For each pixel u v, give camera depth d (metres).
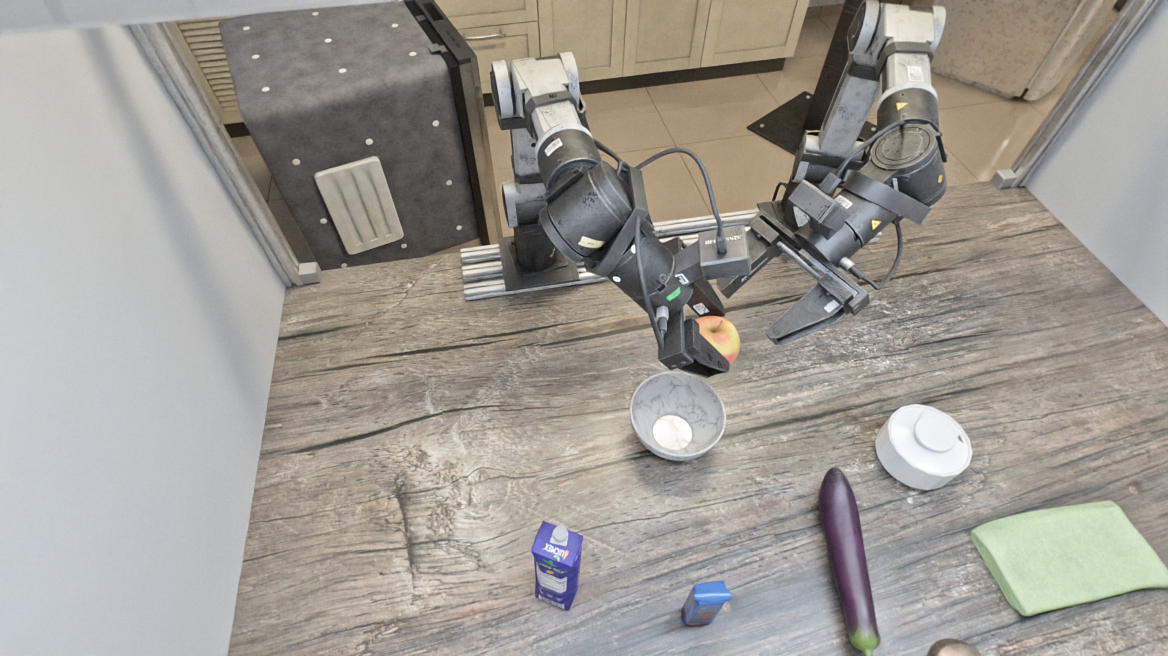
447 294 1.028
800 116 2.845
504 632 0.702
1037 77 2.796
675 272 0.542
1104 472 0.820
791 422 0.871
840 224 0.561
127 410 0.579
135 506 0.570
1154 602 0.717
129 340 0.598
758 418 0.875
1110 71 1.003
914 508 0.791
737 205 2.473
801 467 0.827
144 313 0.629
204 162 0.812
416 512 0.791
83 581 0.493
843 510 0.745
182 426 0.667
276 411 0.888
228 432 0.767
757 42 2.908
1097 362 0.933
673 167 2.632
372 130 1.591
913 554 0.754
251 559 0.755
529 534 0.772
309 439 0.859
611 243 0.529
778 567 0.745
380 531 0.776
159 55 0.715
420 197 1.818
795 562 0.749
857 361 0.937
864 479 0.816
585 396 0.900
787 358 0.941
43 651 0.445
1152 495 0.800
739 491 0.807
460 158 1.783
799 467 0.827
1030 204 1.163
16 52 0.507
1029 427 0.864
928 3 3.597
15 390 0.455
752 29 2.849
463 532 0.775
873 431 0.861
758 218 0.643
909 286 1.033
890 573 0.740
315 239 1.755
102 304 0.566
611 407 0.888
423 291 1.033
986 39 2.841
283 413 0.885
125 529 0.552
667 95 2.990
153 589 0.578
